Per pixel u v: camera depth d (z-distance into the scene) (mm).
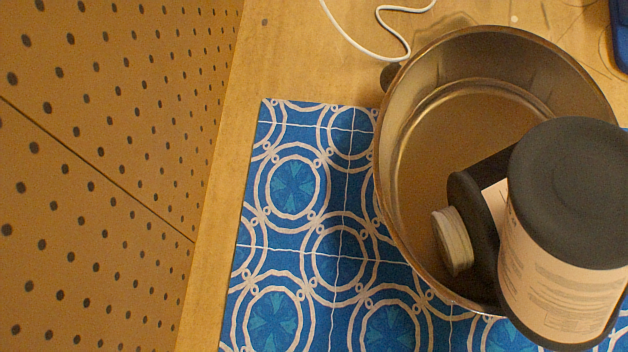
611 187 257
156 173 372
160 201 381
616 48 502
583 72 417
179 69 399
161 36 367
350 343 419
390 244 447
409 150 473
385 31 530
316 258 445
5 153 230
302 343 420
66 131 271
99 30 294
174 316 417
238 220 464
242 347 421
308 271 441
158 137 372
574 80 426
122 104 322
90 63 288
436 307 427
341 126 489
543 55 436
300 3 546
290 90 509
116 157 319
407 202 456
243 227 458
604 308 269
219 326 432
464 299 357
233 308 433
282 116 495
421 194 458
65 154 271
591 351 412
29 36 241
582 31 522
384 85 460
